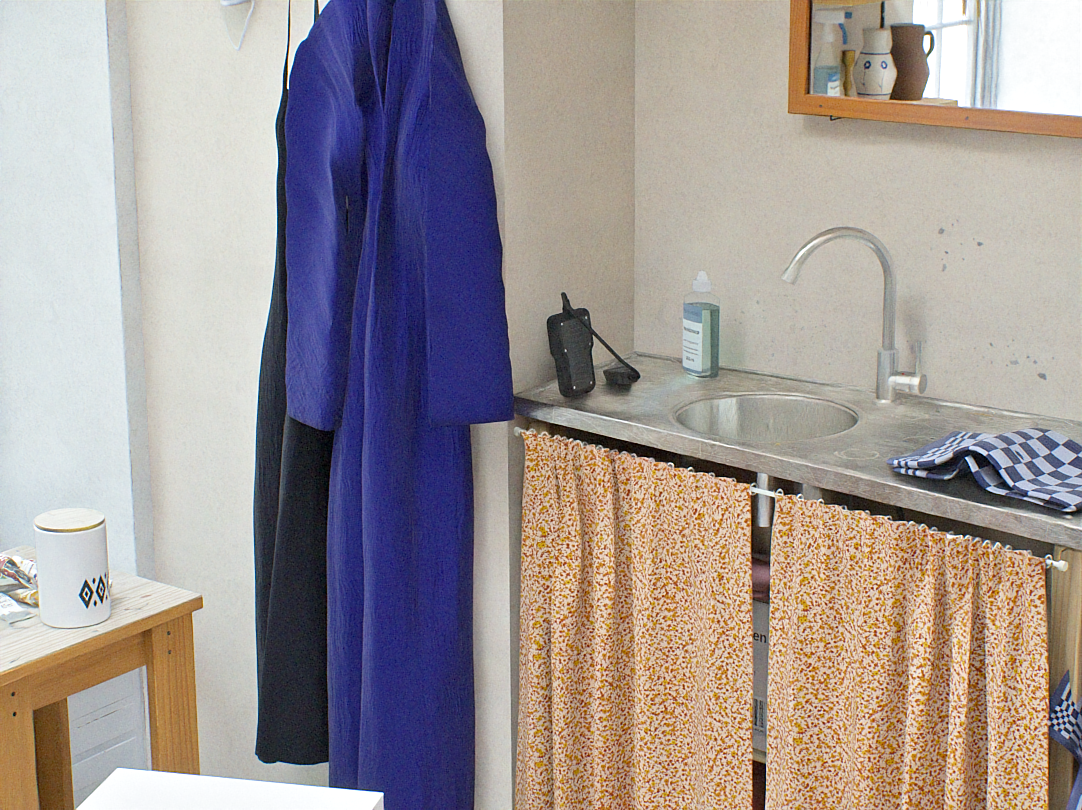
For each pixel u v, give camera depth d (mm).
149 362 4036
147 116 3914
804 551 3238
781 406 3617
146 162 3938
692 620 3440
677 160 3750
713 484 3326
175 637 3502
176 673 3515
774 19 3594
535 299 3624
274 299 3715
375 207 3519
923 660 3126
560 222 3649
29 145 4026
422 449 3610
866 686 3199
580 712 3624
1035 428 3255
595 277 3752
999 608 3040
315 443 3731
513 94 3500
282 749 3794
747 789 3412
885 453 3293
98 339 4030
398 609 3613
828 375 3674
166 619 3464
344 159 3488
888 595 3157
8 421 4211
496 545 3674
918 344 3498
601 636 3517
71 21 3903
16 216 4083
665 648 3467
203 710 4145
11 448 4222
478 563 3703
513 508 3656
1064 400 3451
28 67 3986
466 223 3445
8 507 4262
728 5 3636
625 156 3773
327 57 3501
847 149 3569
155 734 3507
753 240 3700
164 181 3923
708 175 3723
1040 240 3418
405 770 3675
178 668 3517
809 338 3679
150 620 3437
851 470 3200
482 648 3737
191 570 4087
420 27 3456
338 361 3568
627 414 3502
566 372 3578
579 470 3516
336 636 3716
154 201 3947
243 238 3847
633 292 3851
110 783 2754
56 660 3301
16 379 4175
